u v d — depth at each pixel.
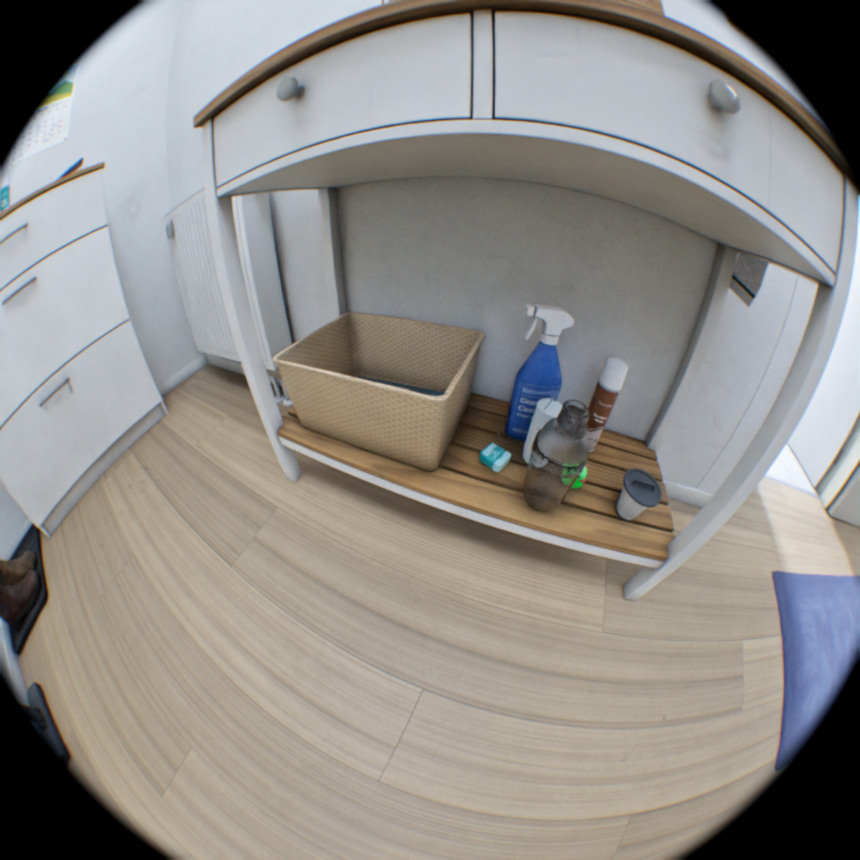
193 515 0.588
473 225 0.508
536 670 0.376
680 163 0.114
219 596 0.446
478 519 0.483
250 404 0.969
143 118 0.347
